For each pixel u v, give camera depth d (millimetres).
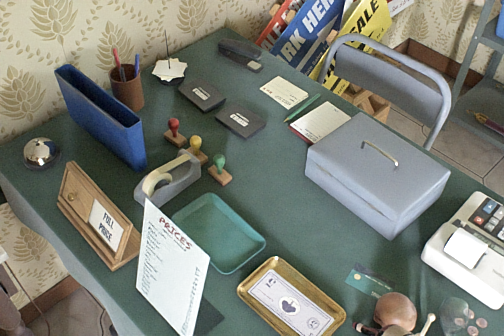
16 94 1279
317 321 999
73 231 1134
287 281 1056
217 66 1511
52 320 1789
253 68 1491
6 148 1291
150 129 1340
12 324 1259
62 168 1251
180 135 1303
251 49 1467
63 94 1289
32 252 1618
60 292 1805
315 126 1340
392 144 1191
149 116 1371
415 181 1120
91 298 1843
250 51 1462
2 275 1118
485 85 2469
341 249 1112
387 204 1079
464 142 2364
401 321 940
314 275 1071
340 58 1624
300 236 1132
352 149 1179
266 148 1301
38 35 1235
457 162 2284
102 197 1063
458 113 2340
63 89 1268
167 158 1276
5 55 1204
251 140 1319
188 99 1402
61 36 1280
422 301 1036
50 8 1220
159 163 1265
